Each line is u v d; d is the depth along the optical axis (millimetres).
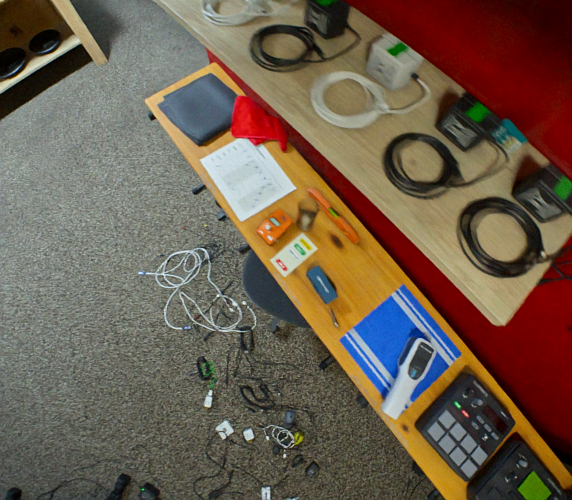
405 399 634
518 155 387
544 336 633
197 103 944
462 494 617
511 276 325
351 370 708
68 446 1199
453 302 892
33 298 1409
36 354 1323
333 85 417
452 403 644
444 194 364
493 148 389
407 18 419
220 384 1310
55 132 1736
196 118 921
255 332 1388
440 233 347
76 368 1311
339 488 1180
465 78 412
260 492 1170
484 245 343
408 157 381
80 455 1189
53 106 1803
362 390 693
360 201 955
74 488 1142
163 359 1338
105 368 1316
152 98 965
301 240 812
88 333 1365
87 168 1655
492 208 354
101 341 1355
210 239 1531
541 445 649
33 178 1630
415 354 668
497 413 636
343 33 448
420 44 433
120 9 2120
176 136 916
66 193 1602
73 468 1170
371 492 1175
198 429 1247
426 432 624
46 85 1864
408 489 1178
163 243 1519
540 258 339
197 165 883
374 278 783
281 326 1399
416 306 760
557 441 890
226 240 1531
